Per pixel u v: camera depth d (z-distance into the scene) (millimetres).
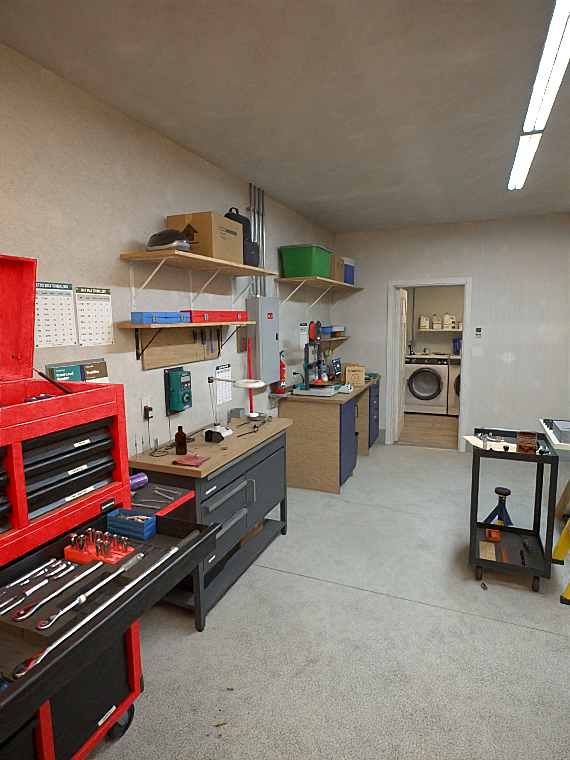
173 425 2768
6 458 1239
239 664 2116
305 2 1495
